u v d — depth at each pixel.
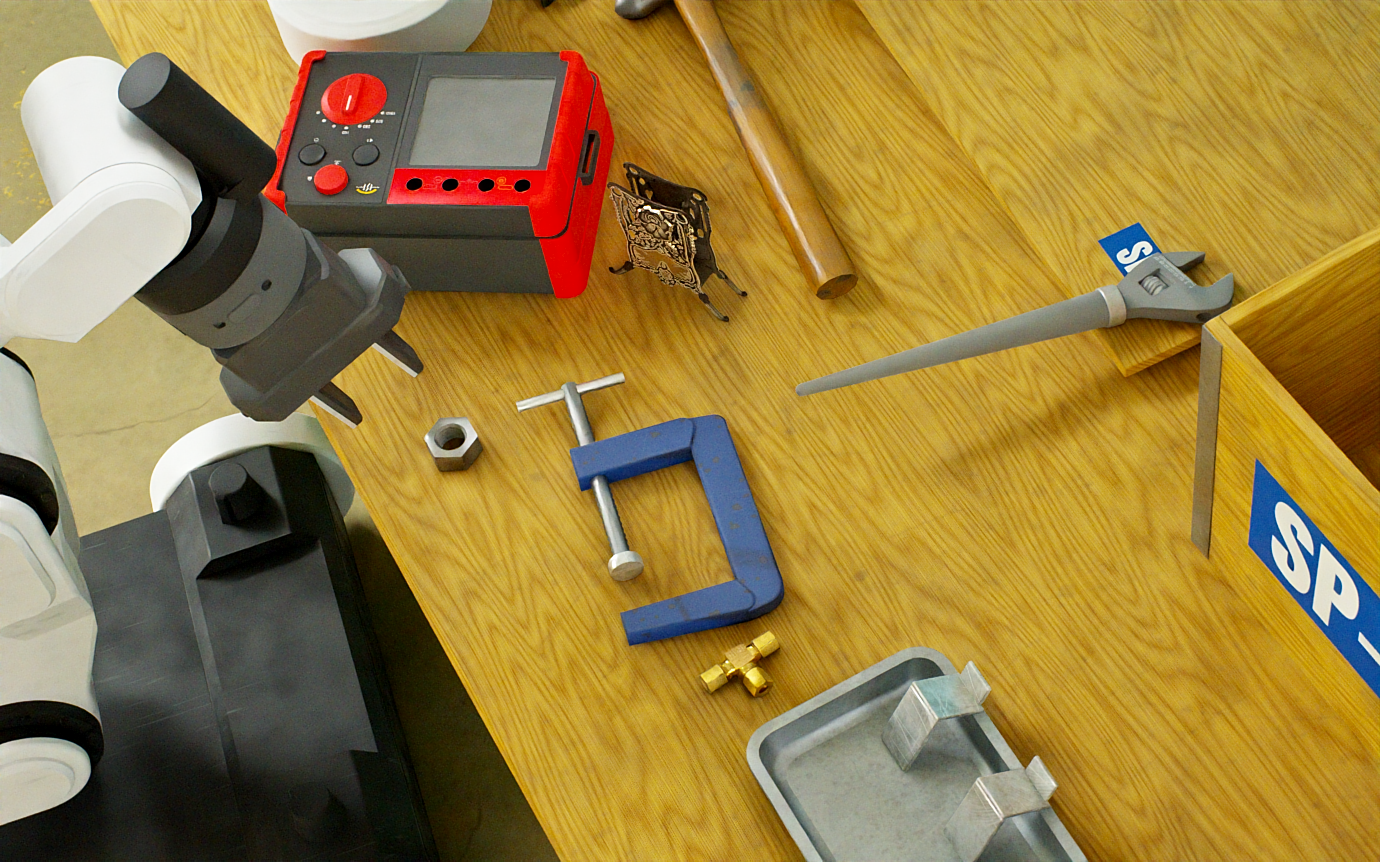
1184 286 1.566
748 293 1.654
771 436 1.589
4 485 1.895
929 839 1.421
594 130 1.666
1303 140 1.634
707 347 1.634
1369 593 1.304
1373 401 1.474
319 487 2.439
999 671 1.476
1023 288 1.626
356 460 1.623
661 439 1.579
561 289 1.661
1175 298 1.561
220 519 2.394
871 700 1.469
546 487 1.591
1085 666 1.470
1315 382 1.419
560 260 1.637
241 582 2.377
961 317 1.620
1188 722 1.441
